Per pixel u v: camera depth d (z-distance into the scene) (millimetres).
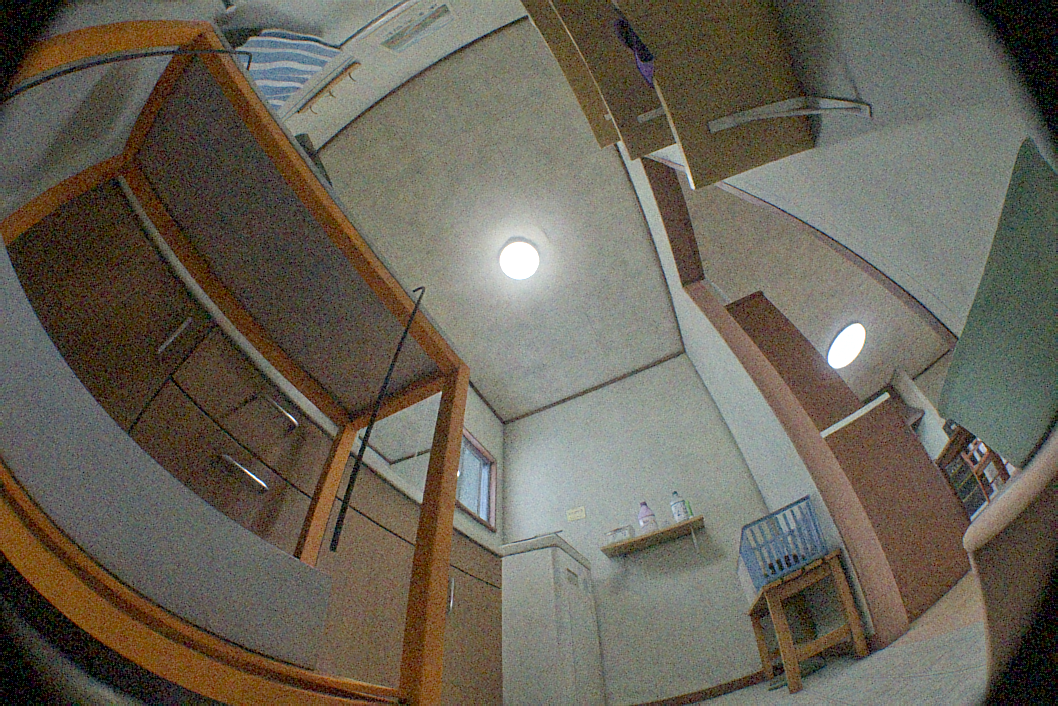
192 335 515
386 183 1901
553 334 2620
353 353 600
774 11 263
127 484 137
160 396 414
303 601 232
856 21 144
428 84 1552
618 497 2150
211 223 423
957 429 1006
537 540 1570
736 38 312
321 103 1066
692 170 456
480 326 2564
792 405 1105
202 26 199
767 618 1162
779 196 602
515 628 1275
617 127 694
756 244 2144
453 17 944
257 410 621
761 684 867
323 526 511
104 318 323
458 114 1676
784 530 1319
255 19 337
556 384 2928
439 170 1876
